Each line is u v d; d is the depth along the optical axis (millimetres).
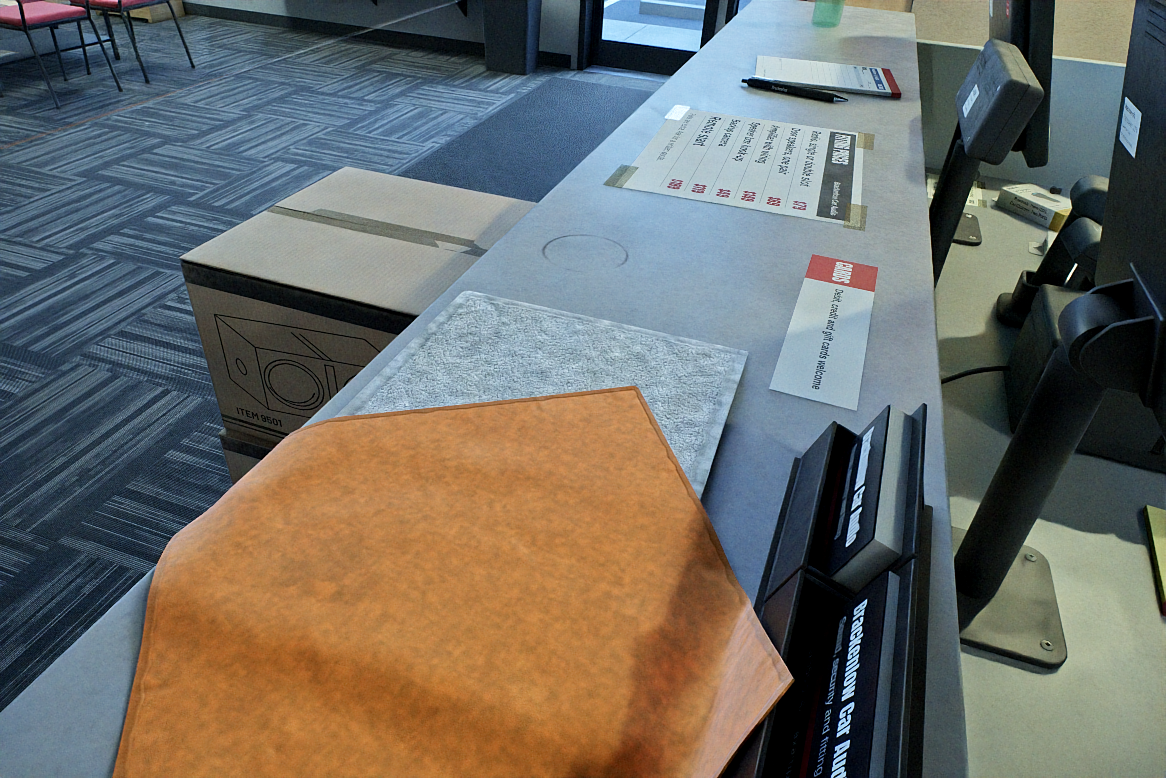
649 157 773
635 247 601
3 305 2785
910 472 312
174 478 2113
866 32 1381
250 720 269
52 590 1791
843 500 327
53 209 3462
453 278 1121
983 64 892
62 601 1768
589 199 676
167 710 271
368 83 5404
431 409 410
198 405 2377
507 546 336
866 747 215
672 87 999
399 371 439
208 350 1215
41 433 2233
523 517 350
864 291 561
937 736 280
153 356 2577
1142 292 528
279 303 1107
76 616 1738
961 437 887
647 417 415
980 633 654
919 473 304
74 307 2800
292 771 256
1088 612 689
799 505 338
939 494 387
